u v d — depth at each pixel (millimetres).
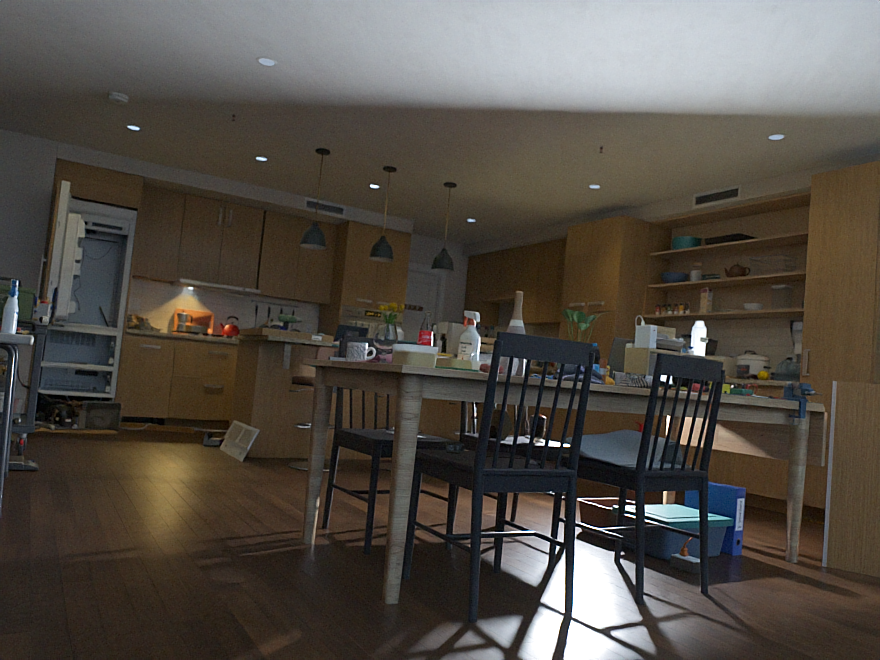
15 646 1612
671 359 2466
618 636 2051
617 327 6214
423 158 5641
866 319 4331
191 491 3659
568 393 2546
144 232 6792
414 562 2665
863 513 3173
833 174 4617
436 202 7015
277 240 7484
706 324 6122
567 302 6789
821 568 3190
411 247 8677
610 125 4587
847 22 3125
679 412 2856
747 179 5422
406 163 5815
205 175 6748
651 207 6322
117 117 5313
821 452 3289
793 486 3284
